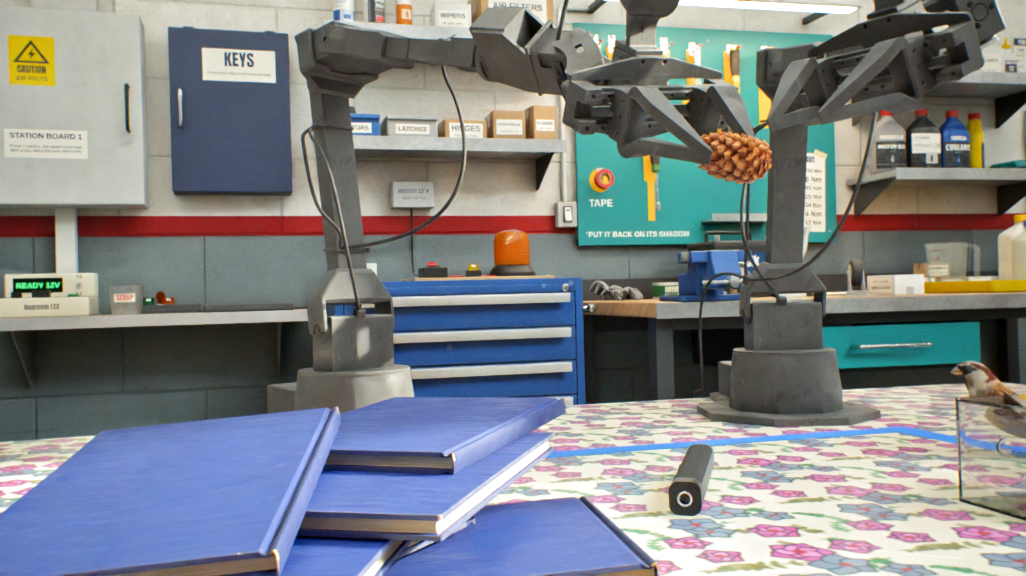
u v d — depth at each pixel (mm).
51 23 2545
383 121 2759
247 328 2787
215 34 2682
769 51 1095
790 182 1152
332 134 1043
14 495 812
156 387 2719
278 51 2727
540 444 536
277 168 2721
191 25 2760
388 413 602
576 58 787
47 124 2538
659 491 753
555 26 3055
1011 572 532
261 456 448
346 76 1055
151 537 361
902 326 2614
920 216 3407
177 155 2650
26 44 2528
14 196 2514
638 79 742
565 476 822
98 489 423
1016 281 2695
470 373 2452
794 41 3250
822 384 1125
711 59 3167
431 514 386
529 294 2498
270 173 2715
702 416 1186
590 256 3075
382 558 392
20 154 2519
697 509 667
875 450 921
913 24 712
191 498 400
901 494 728
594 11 3066
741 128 696
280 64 2728
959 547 582
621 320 3035
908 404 1265
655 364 2433
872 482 773
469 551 449
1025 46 3528
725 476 807
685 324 2460
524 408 596
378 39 965
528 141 2790
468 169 2971
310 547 391
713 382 3184
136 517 384
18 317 2417
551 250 3040
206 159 2670
